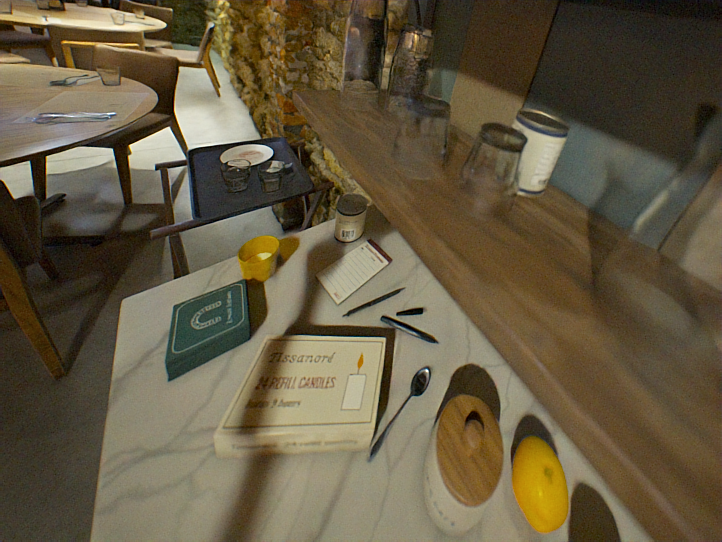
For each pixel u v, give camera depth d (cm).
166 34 312.5
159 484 30.9
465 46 51.0
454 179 35.5
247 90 270.7
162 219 151.0
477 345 52.7
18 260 79.7
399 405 41.9
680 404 17.1
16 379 87.1
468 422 33.4
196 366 40.2
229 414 33.3
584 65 36.5
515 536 33.4
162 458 32.5
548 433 43.2
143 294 47.2
